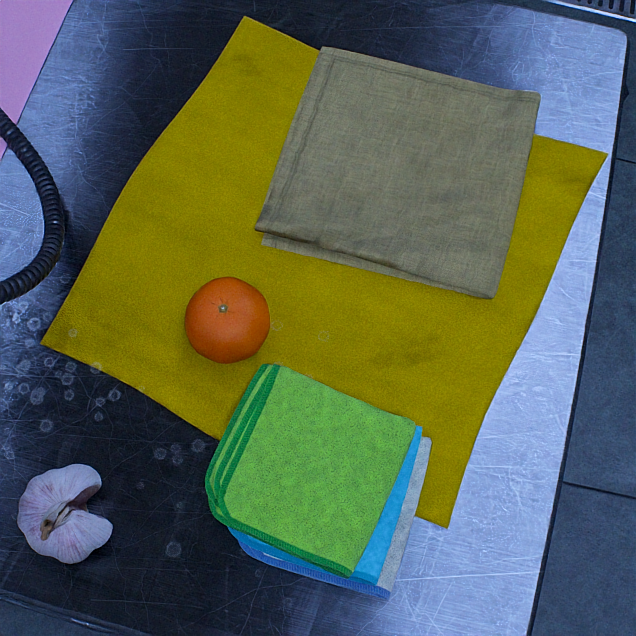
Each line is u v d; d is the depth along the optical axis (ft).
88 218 2.243
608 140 2.292
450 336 2.123
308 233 2.183
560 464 2.026
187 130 2.313
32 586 1.955
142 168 2.280
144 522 1.999
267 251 2.202
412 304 2.152
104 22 2.438
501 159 2.244
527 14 2.424
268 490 1.943
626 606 4.632
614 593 4.656
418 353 2.112
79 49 2.411
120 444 2.057
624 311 5.166
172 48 2.403
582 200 2.232
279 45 2.394
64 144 2.314
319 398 2.003
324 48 2.380
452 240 2.187
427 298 2.156
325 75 2.343
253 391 2.041
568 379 2.090
